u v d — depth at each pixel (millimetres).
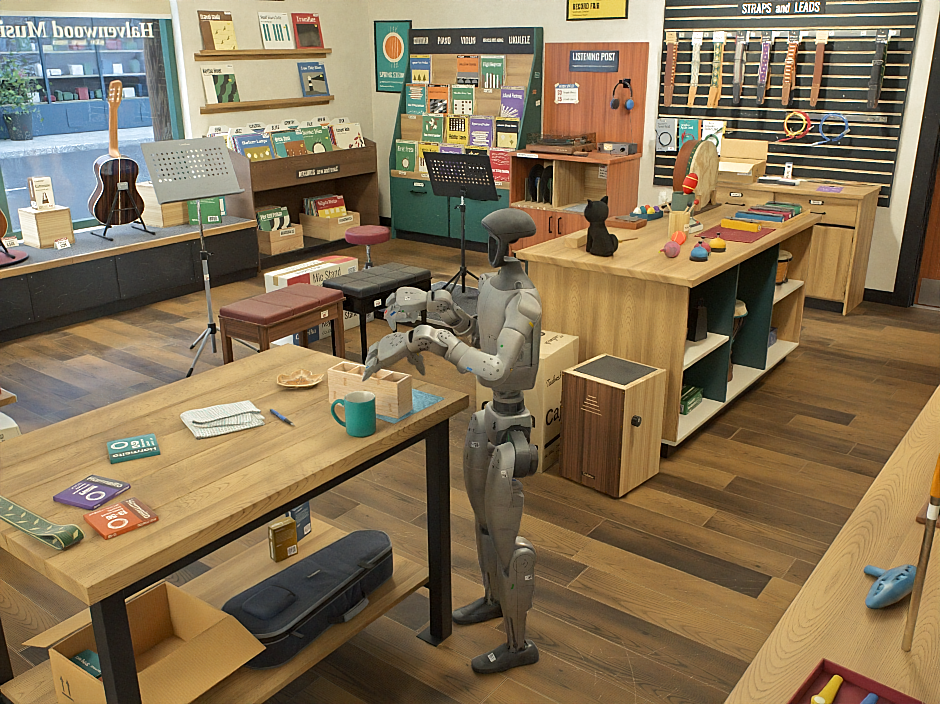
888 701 1208
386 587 2583
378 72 8232
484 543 2668
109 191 6016
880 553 1567
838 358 5021
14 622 2774
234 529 1843
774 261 4354
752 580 2965
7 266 5346
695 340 3960
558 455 3830
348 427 2181
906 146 5706
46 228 5800
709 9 6212
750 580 2965
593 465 3521
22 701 2144
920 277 5939
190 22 6678
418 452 3905
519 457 2319
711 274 3593
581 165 7092
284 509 2022
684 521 3331
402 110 7886
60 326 5653
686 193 4486
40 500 1889
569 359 3745
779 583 2947
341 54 7960
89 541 1732
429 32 7614
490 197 5633
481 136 7368
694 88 6353
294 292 4588
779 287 4710
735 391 4275
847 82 5798
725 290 3981
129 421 2282
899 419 4211
